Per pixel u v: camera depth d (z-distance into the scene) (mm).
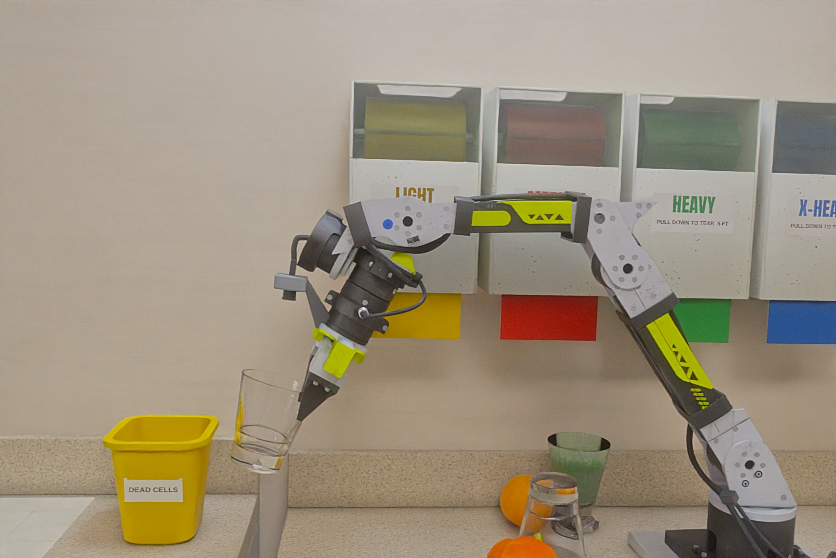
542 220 824
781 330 1008
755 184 977
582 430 1115
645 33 1066
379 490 1072
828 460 1124
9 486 1029
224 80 1026
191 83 1023
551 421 1110
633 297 836
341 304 839
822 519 1080
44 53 1004
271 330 1064
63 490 1035
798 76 1091
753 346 1124
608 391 1113
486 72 1054
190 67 1020
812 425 1144
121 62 1013
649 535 969
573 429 1114
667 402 1122
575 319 984
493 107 955
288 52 1029
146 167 1028
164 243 1040
